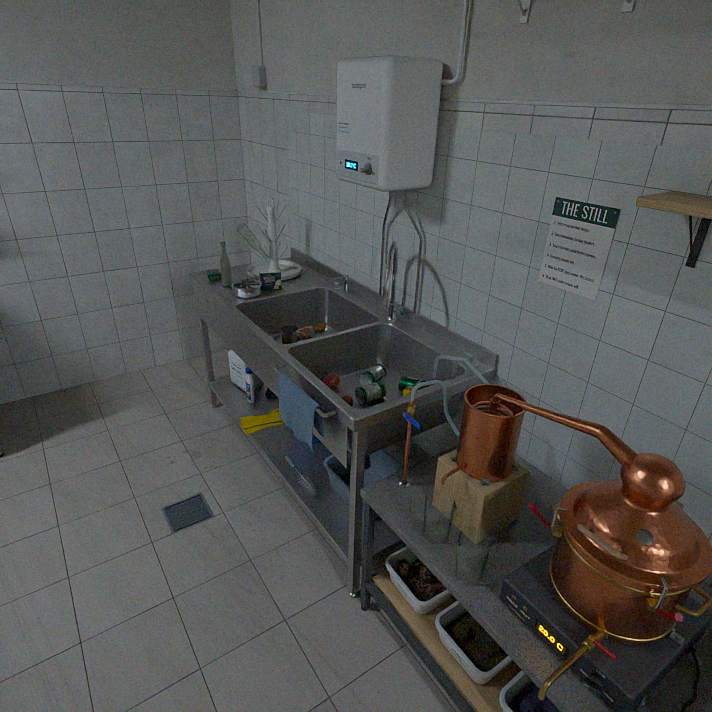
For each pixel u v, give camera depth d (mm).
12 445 2852
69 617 1948
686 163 1235
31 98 2688
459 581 1406
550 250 1600
